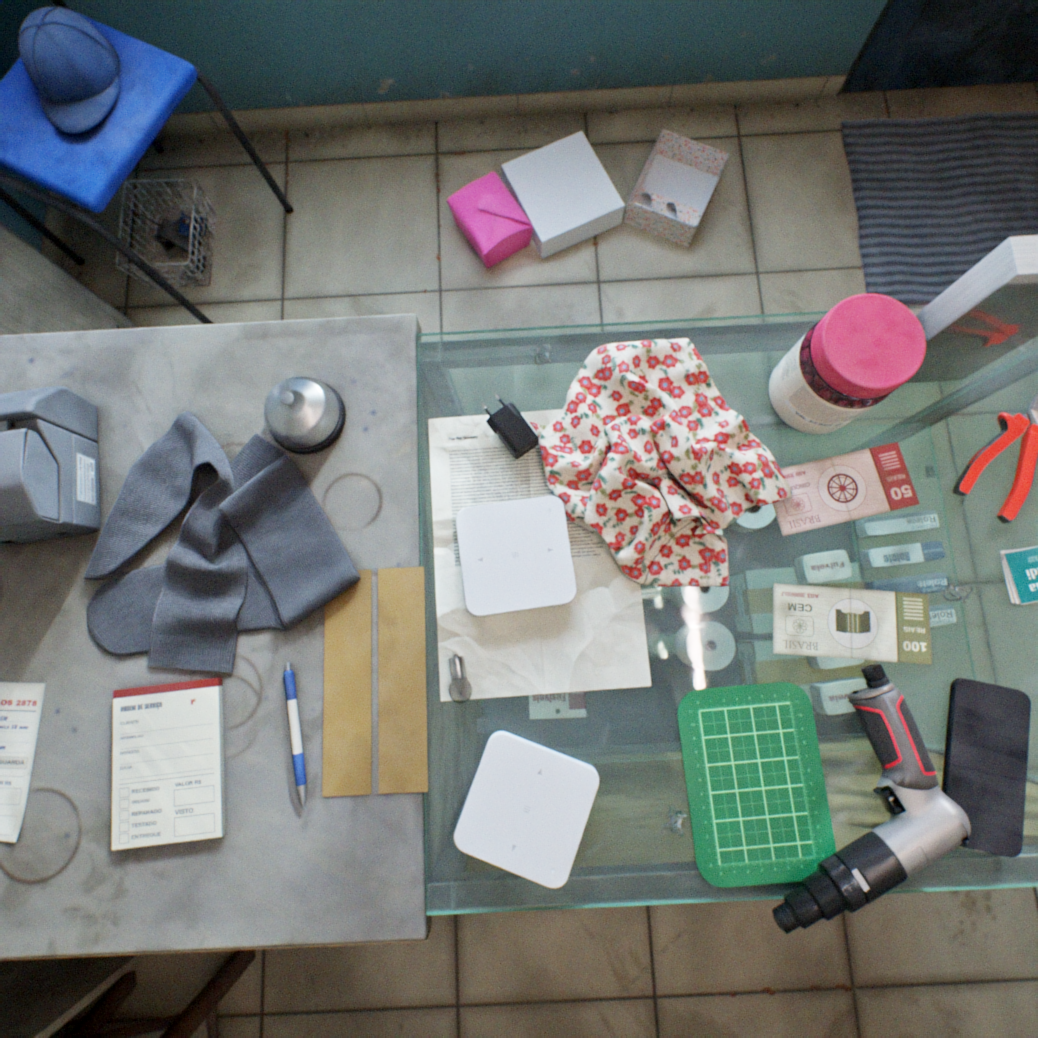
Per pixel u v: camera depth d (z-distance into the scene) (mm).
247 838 589
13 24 1512
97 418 675
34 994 982
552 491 636
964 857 582
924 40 1672
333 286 1749
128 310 1747
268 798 596
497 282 1742
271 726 609
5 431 578
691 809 583
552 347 716
